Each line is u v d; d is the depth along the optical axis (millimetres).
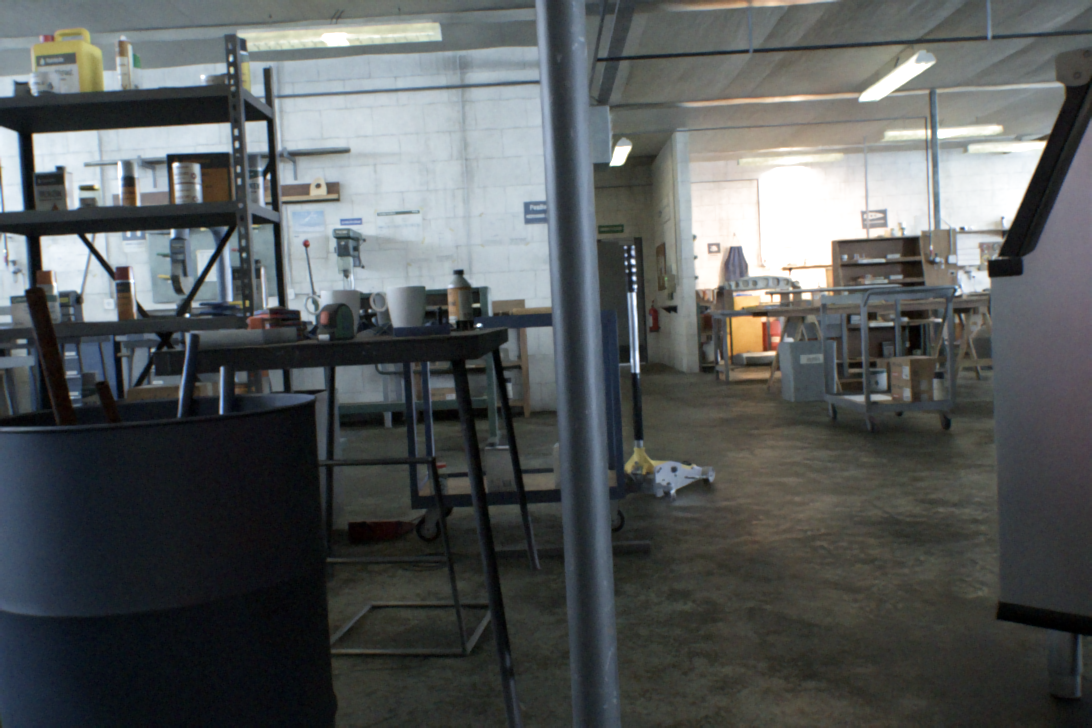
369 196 8422
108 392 1182
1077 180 1799
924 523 3501
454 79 8367
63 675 1214
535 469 4083
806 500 4023
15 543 1230
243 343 1777
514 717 1708
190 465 1229
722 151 14504
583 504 546
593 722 552
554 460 3610
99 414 1584
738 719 1918
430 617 2693
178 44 7784
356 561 2322
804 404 7878
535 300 8447
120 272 3310
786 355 8192
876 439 5679
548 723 1947
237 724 1266
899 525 3490
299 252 8448
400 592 2961
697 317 12545
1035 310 1867
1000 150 14301
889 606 2575
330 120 8396
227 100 3037
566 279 542
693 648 2335
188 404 1623
